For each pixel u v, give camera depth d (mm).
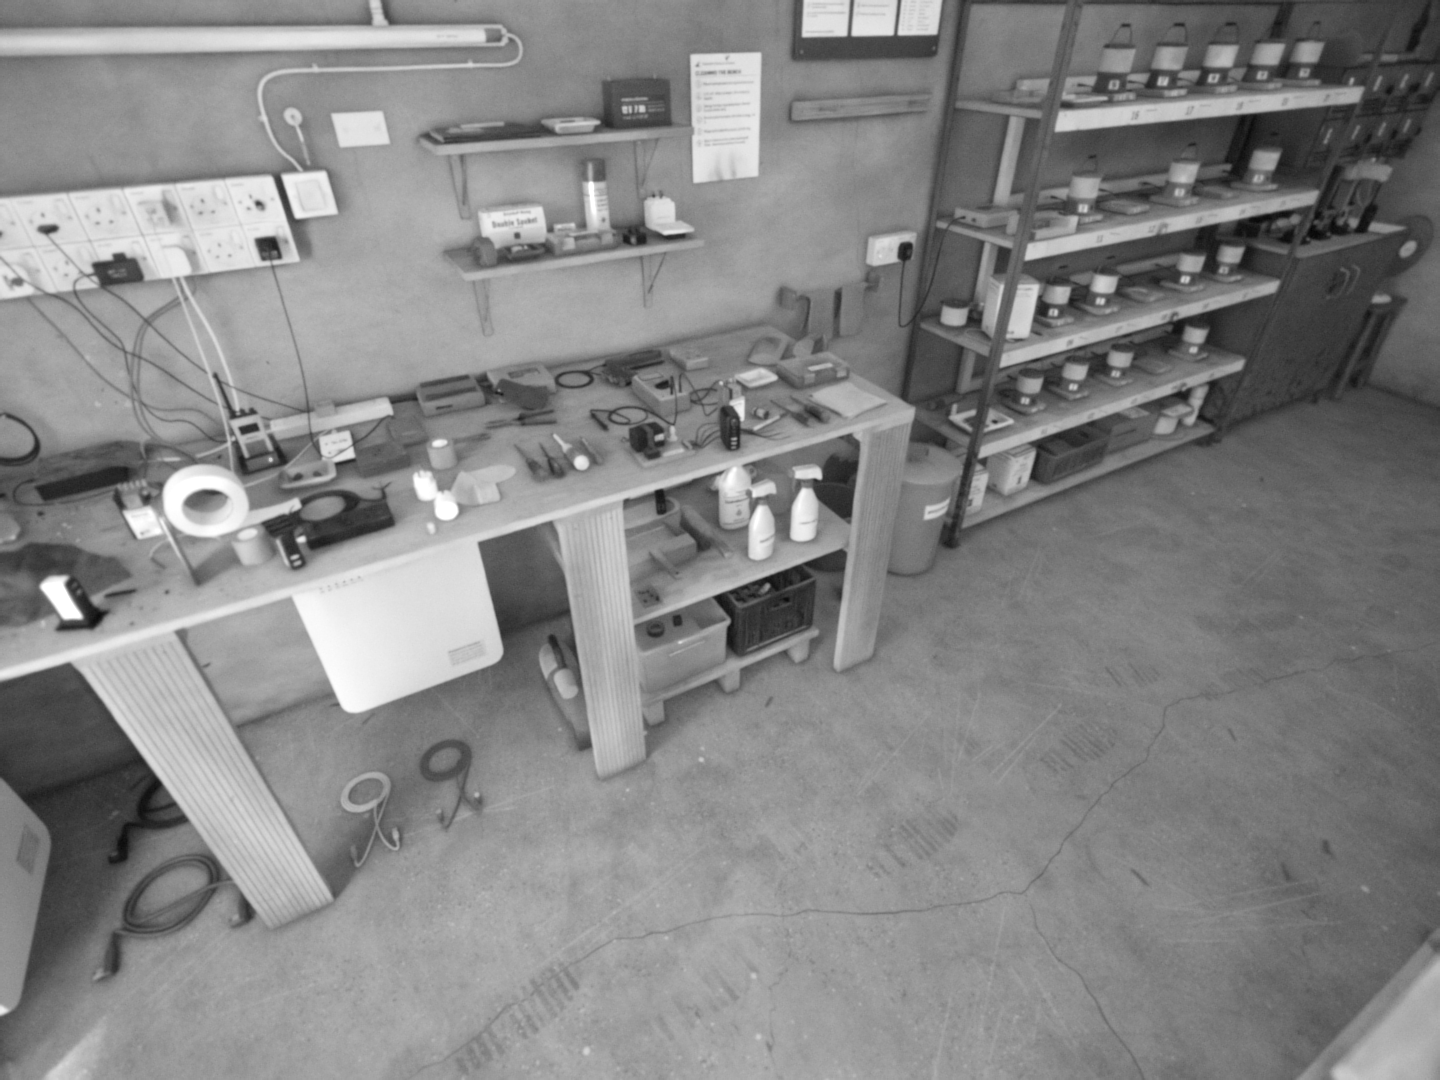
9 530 1400
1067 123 2042
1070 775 2013
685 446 1665
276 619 2052
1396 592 2646
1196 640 2445
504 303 1922
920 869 1794
